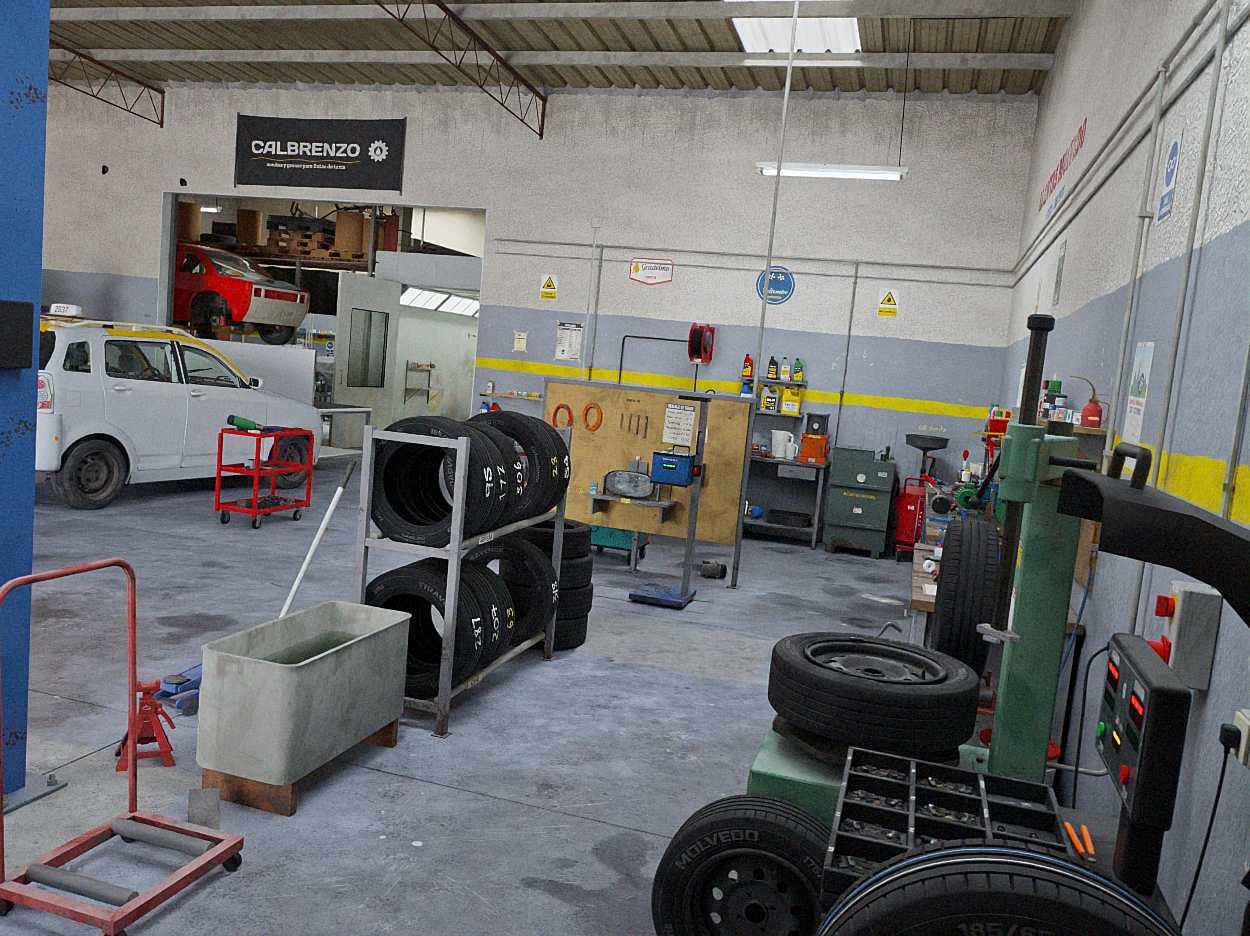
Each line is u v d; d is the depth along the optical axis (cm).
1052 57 878.5
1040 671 278.3
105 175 1314.5
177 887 292.6
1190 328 297.3
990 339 1016.1
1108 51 543.0
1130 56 468.1
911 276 1033.5
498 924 303.0
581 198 1129.4
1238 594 111.3
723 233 1086.2
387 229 1635.9
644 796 402.4
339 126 1206.9
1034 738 280.1
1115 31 526.3
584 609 599.2
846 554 1014.9
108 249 1322.0
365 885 317.6
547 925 305.0
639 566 856.6
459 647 445.6
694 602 744.0
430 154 1178.7
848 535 1008.8
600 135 1117.6
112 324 896.6
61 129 1329.4
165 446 937.2
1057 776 422.1
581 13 881.0
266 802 359.7
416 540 447.7
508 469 475.8
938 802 203.6
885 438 1053.2
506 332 1167.9
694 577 833.0
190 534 813.7
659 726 481.9
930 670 302.3
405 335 1733.1
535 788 400.2
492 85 1143.7
